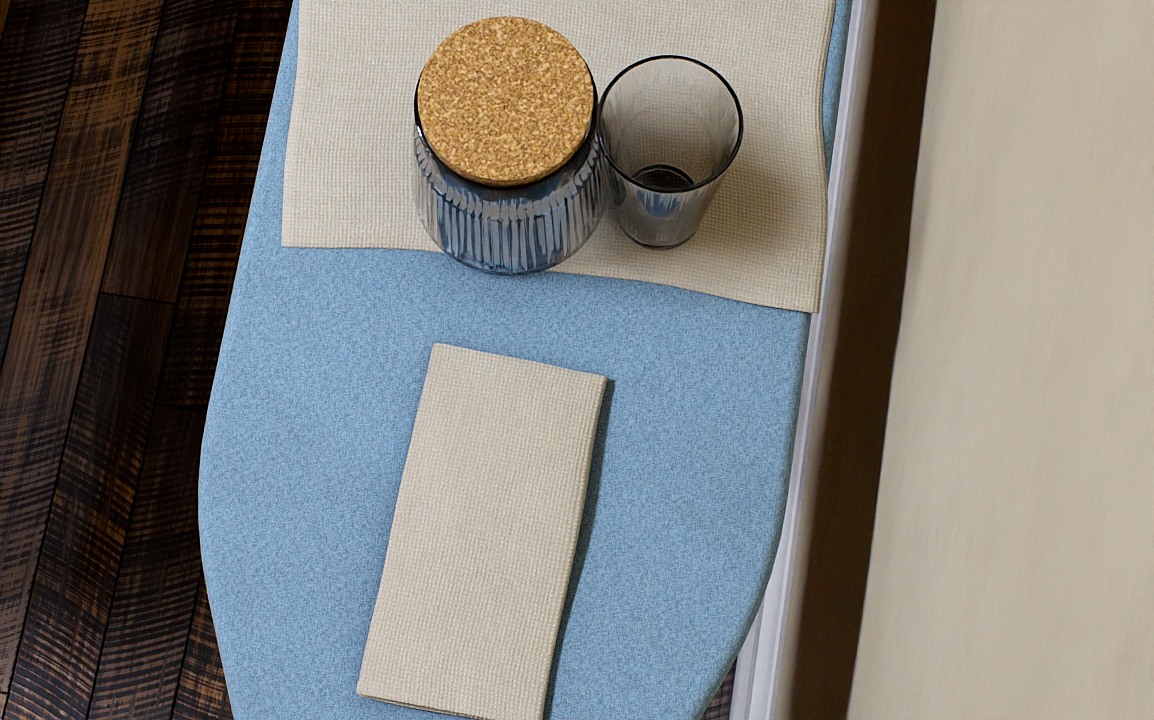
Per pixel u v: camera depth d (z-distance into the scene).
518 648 1.404
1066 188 0.983
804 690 1.832
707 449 1.451
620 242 1.490
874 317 1.728
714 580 1.427
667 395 1.461
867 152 2.013
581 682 1.407
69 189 2.429
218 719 2.271
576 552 1.431
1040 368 0.979
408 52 1.526
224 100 2.462
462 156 1.346
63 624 2.295
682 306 1.479
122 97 2.461
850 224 2.077
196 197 2.429
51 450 2.347
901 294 1.566
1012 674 0.936
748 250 1.490
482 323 1.473
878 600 1.430
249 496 1.437
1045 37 1.105
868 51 2.174
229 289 2.400
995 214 1.181
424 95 1.357
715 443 1.453
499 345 1.469
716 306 1.479
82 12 2.489
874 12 2.173
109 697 2.275
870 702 1.392
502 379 1.450
